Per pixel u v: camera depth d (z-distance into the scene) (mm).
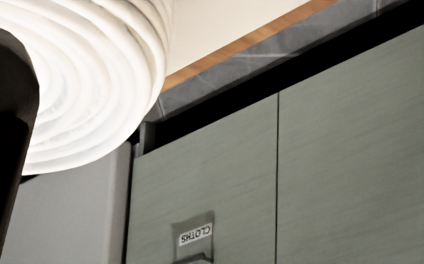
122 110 450
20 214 2936
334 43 2362
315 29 2346
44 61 430
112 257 2593
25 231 2888
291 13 498
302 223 2177
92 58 418
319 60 2380
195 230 2419
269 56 2450
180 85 2585
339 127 2189
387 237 2001
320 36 2368
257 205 2295
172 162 2566
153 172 2610
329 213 2131
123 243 2627
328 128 2212
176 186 2524
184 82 2572
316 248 2126
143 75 428
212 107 2609
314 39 2379
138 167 2663
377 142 2098
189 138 2548
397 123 2076
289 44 2403
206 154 2480
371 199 2061
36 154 492
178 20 506
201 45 523
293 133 2285
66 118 461
